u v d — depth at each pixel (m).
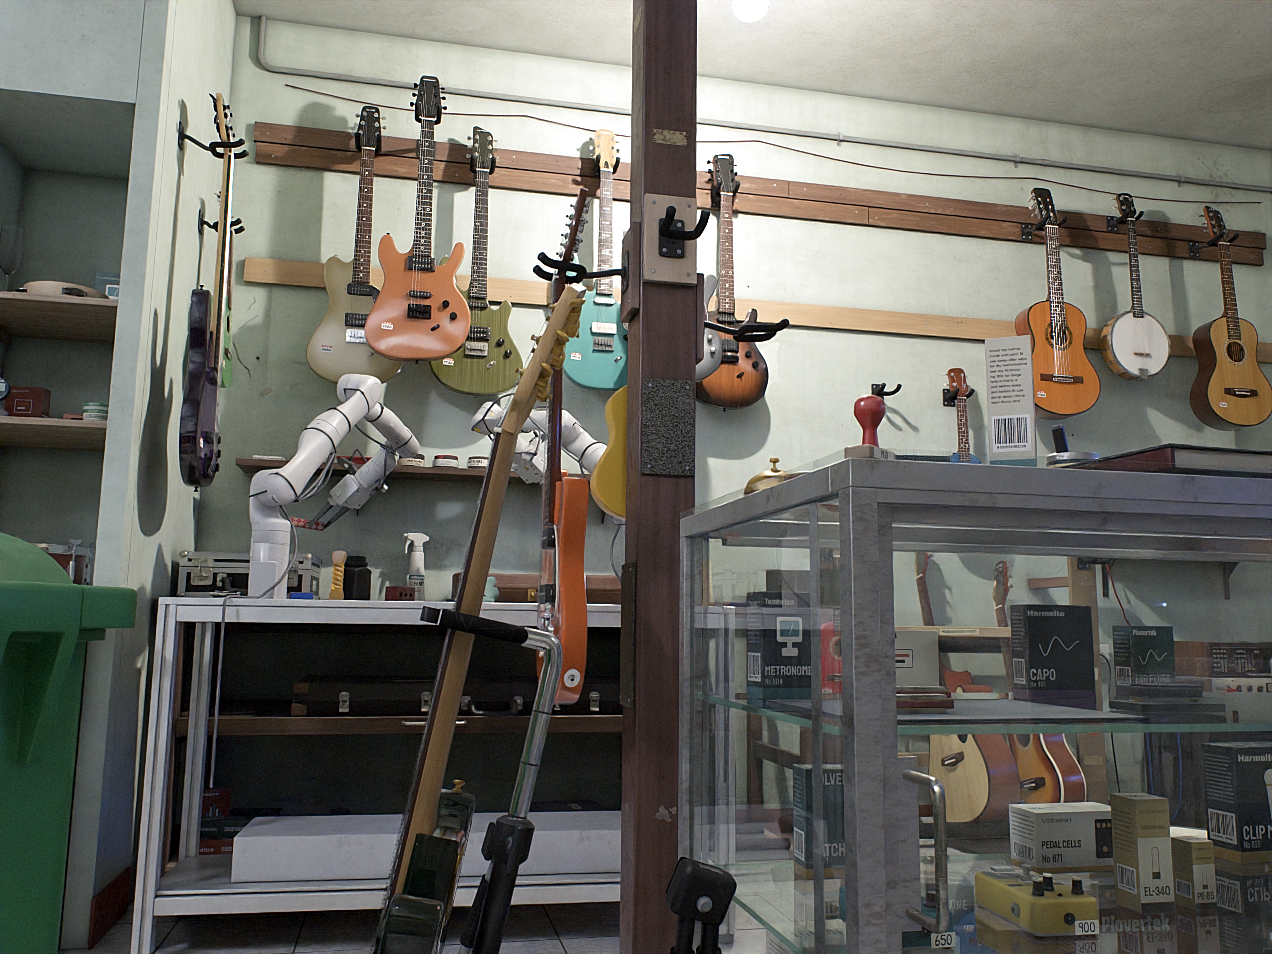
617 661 3.575
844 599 0.865
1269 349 4.337
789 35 3.682
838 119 4.068
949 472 0.886
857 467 0.868
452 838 0.951
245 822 2.837
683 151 1.983
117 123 2.729
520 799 0.982
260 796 3.268
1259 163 4.490
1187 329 4.286
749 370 3.688
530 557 3.561
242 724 2.774
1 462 2.896
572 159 3.780
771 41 3.721
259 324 3.474
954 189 4.137
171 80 2.733
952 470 0.887
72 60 2.601
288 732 2.796
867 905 0.817
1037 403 3.847
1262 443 4.286
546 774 3.469
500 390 3.482
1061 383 3.885
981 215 4.124
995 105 4.154
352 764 3.341
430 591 3.471
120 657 2.491
